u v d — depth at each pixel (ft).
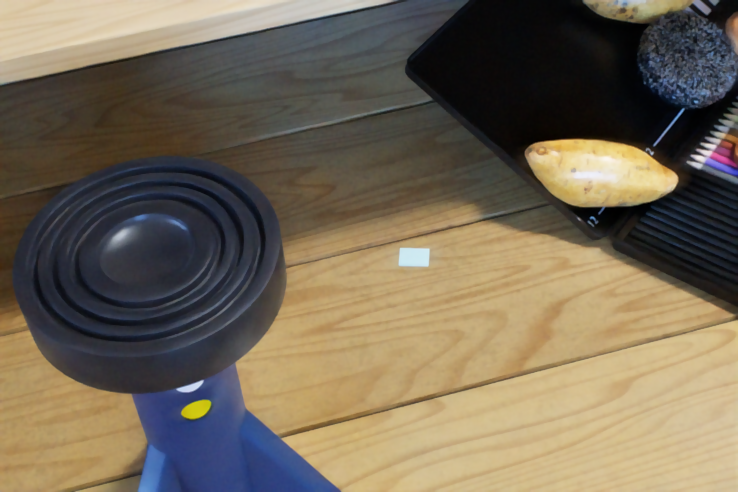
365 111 3.284
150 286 1.564
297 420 2.605
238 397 1.843
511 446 2.527
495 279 2.843
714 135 3.105
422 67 2.955
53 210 1.672
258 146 3.215
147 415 1.786
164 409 1.749
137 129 3.292
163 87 3.408
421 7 3.590
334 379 2.673
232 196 1.668
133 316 1.531
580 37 3.166
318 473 2.011
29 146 3.271
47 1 2.251
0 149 3.270
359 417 2.614
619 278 2.822
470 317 2.769
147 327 1.517
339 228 2.990
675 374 2.625
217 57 3.486
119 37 2.172
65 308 1.547
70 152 3.244
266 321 1.589
